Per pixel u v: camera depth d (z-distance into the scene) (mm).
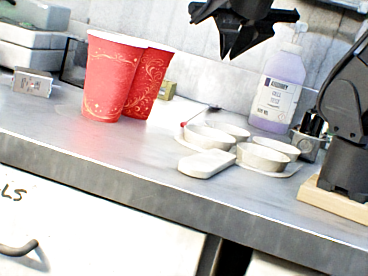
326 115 579
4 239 574
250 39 764
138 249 543
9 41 832
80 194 546
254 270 558
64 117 657
